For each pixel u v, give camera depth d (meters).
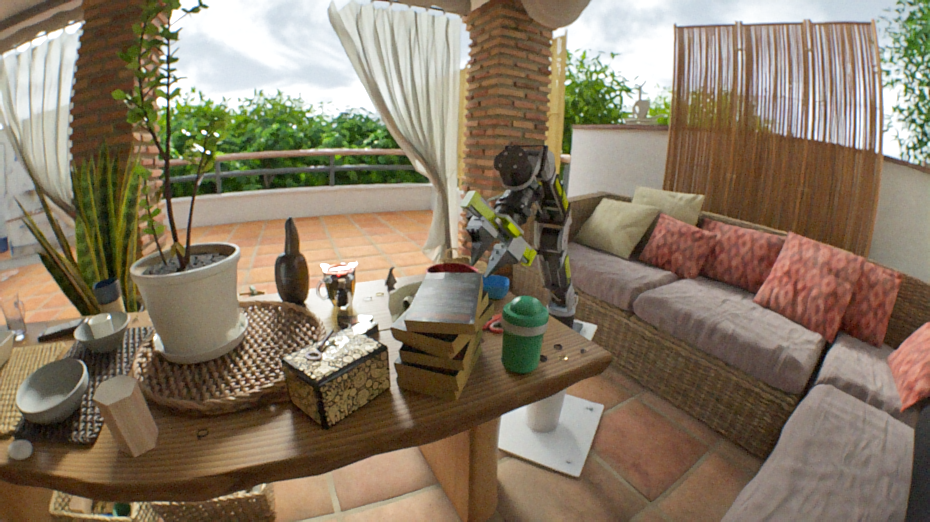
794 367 0.850
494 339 0.782
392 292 0.883
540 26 2.018
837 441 0.484
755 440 0.954
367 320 0.786
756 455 0.965
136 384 0.350
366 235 3.996
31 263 2.195
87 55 0.835
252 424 0.454
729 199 1.770
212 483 0.342
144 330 0.632
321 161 5.355
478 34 2.131
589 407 1.300
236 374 0.540
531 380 0.636
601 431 1.194
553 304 1.111
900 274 0.785
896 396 0.539
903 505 0.224
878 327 0.840
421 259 3.184
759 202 1.607
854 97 0.952
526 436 1.160
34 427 0.240
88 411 0.341
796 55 1.200
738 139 1.651
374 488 0.914
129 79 1.038
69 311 1.499
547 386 0.642
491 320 0.849
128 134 1.120
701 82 1.749
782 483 0.430
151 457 0.332
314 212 5.097
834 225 1.204
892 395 0.548
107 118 1.027
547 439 1.145
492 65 2.054
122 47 0.941
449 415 0.537
